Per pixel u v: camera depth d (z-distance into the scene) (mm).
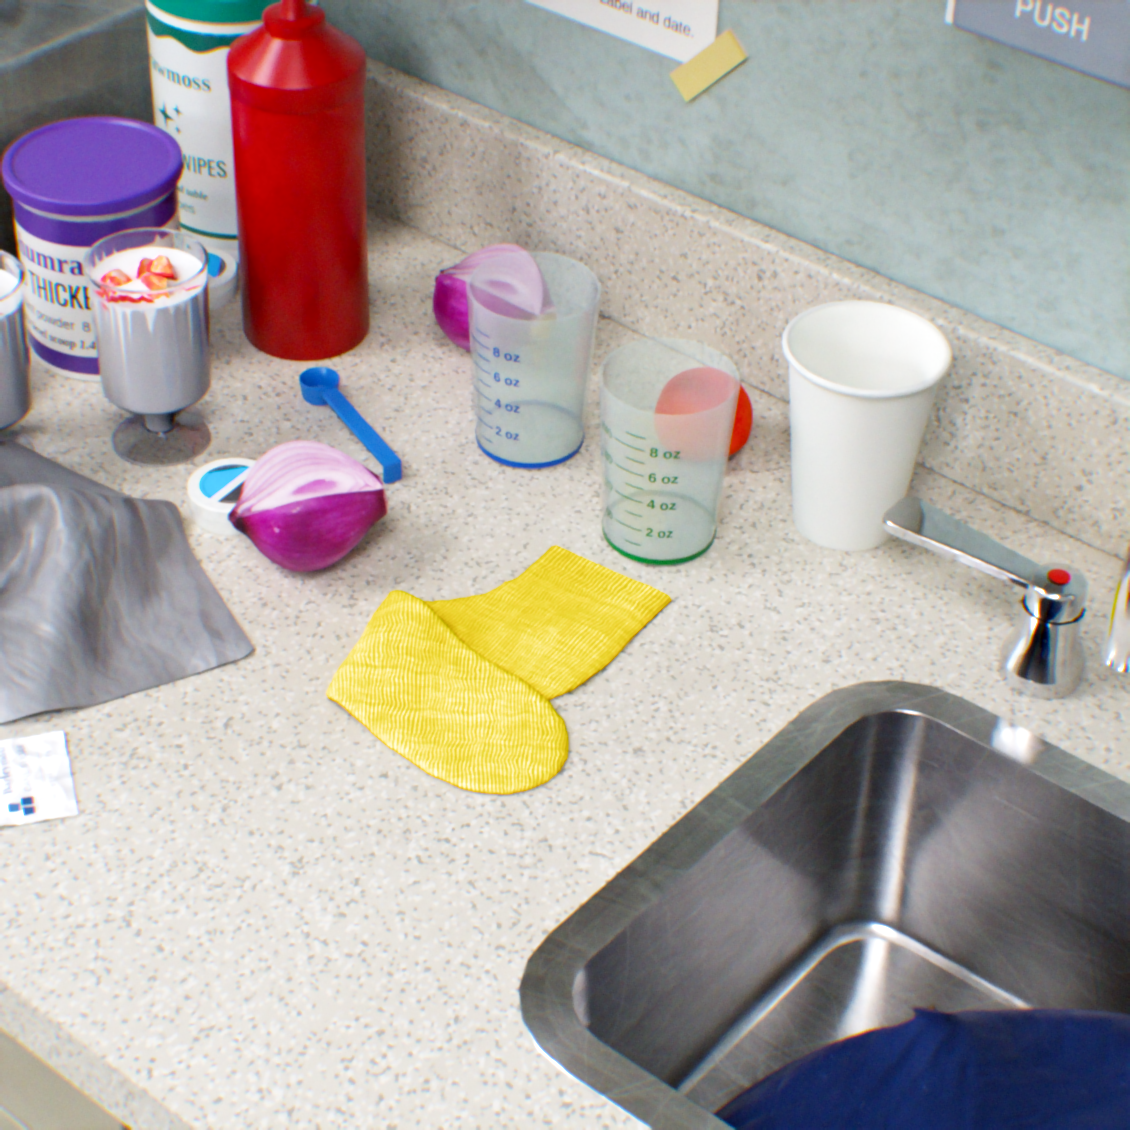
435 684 1193
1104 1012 1210
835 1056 1100
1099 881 1173
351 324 1431
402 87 1501
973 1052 1087
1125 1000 1196
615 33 1386
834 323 1290
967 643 1245
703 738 1181
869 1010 1239
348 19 1534
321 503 1227
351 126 1352
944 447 1348
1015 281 1287
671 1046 1173
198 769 1152
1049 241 1260
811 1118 1085
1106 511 1294
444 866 1107
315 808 1134
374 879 1099
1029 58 1213
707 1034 1202
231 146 1458
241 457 1354
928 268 1322
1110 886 1170
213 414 1386
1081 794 1157
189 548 1284
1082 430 1278
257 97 1325
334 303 1413
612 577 1273
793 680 1218
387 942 1069
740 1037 1222
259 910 1081
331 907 1084
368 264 1522
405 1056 1018
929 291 1330
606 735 1181
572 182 1441
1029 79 1219
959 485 1355
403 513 1318
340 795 1142
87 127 1399
